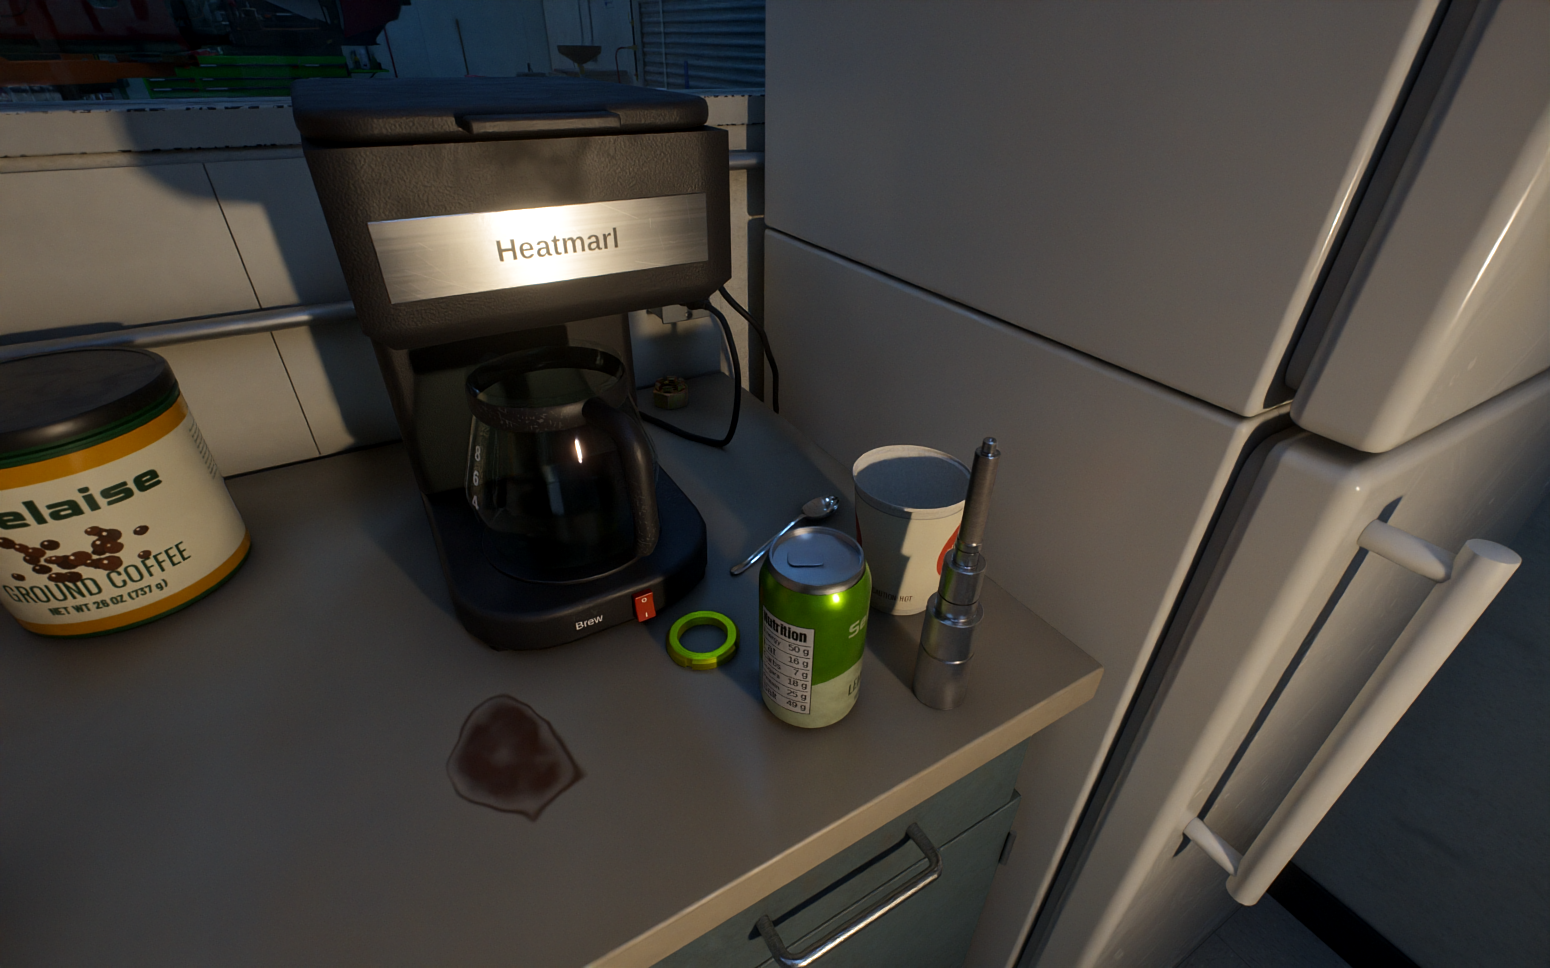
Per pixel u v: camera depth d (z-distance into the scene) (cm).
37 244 54.1
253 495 65.8
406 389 53.3
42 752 42.1
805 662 40.1
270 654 49.0
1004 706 46.1
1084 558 52.9
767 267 81.9
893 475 54.2
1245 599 42.9
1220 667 45.6
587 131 34.2
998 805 59.0
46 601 47.6
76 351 52.5
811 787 40.9
